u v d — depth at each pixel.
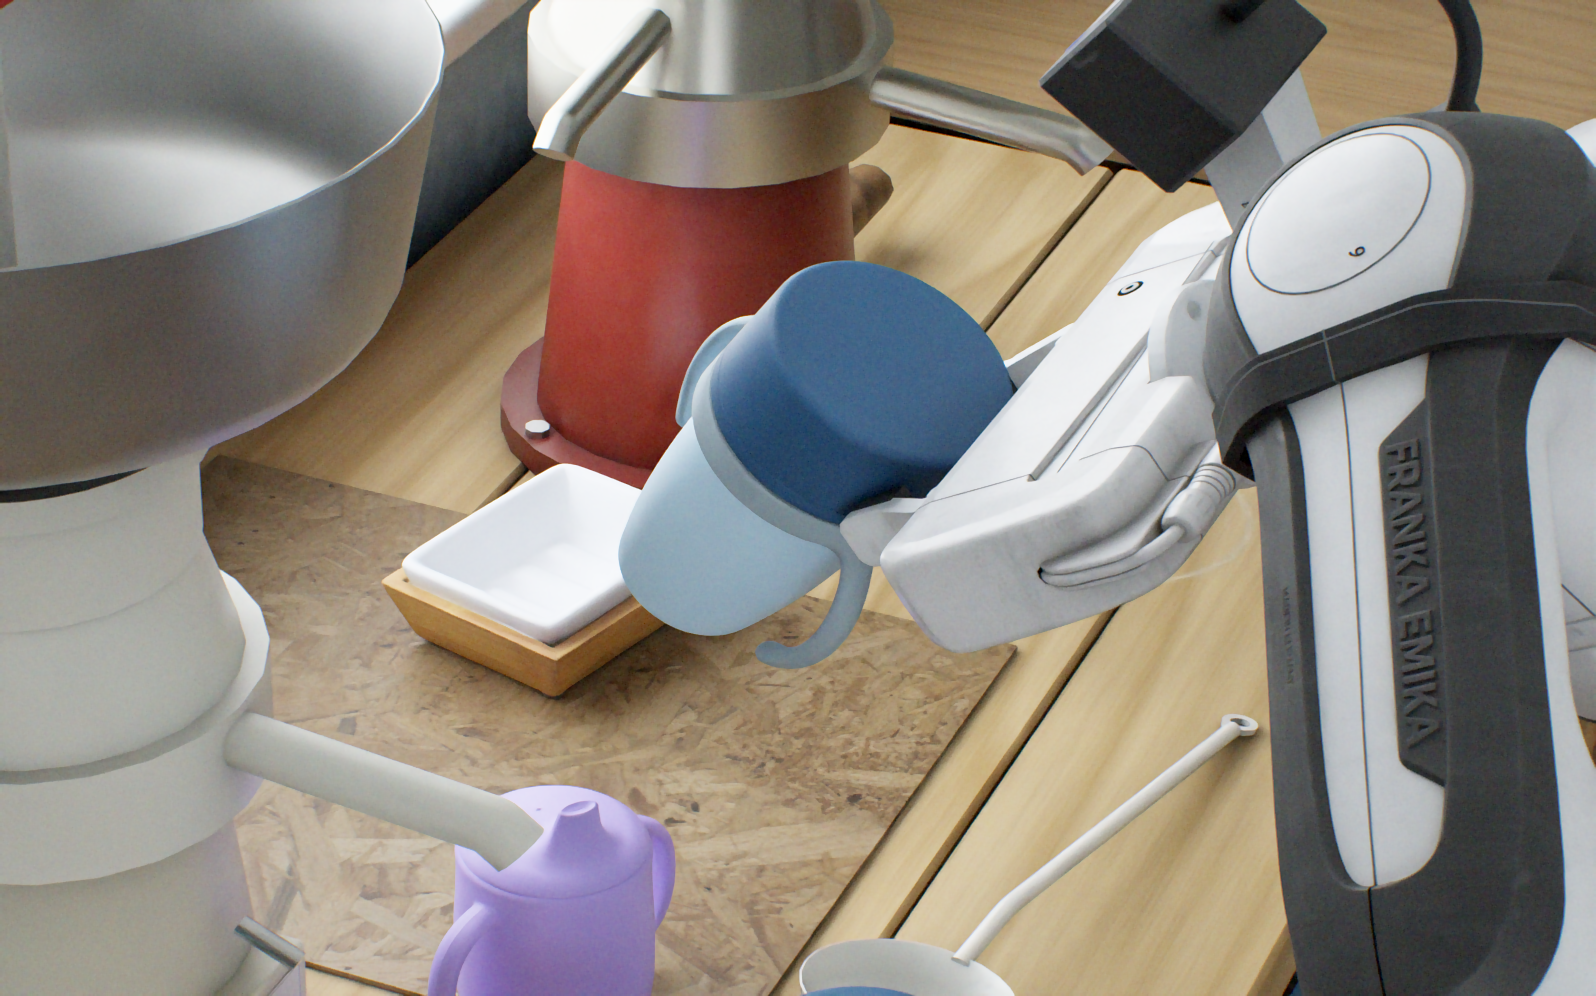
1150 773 1.696
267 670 1.367
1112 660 1.769
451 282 2.048
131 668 1.304
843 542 1.134
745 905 1.604
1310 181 0.885
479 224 2.104
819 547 1.150
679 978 1.563
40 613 1.279
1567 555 0.891
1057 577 1.011
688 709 1.722
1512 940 0.763
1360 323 0.851
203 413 1.177
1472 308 0.840
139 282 1.126
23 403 1.143
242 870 1.428
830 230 1.833
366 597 1.789
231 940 1.414
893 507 1.099
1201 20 1.006
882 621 1.785
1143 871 1.636
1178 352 1.060
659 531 1.172
